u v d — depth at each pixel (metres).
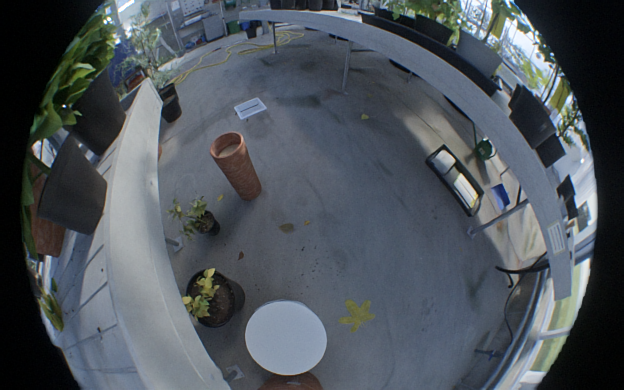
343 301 0.803
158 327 0.124
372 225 0.963
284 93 1.475
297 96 1.449
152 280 0.162
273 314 0.486
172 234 0.923
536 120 0.173
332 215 0.986
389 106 1.434
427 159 1.112
